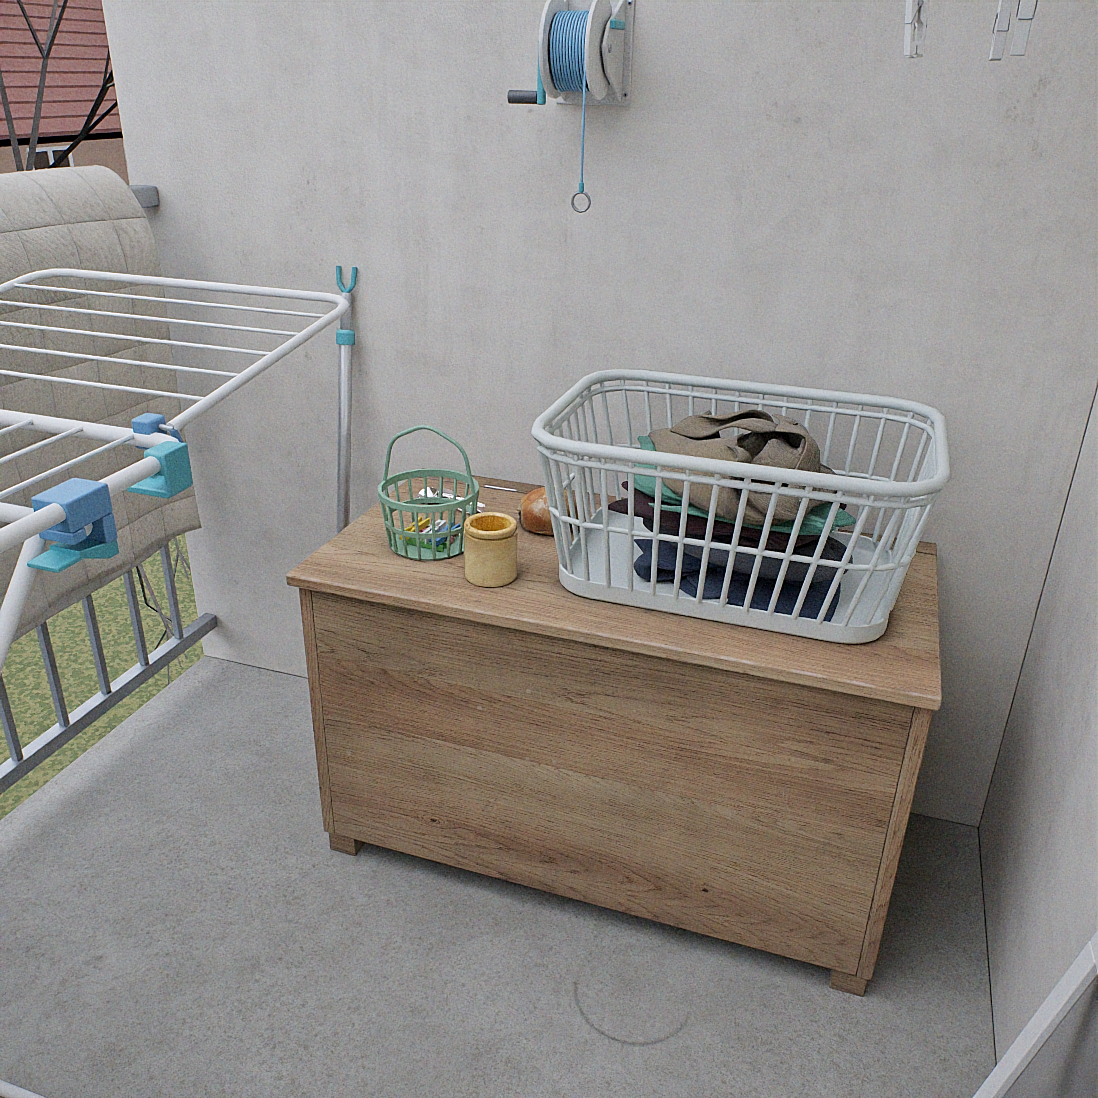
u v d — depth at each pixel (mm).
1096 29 1254
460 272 1669
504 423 1759
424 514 1642
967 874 1675
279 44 1611
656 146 1484
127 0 1667
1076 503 1436
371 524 1602
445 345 1734
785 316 1524
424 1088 1306
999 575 1579
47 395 1530
